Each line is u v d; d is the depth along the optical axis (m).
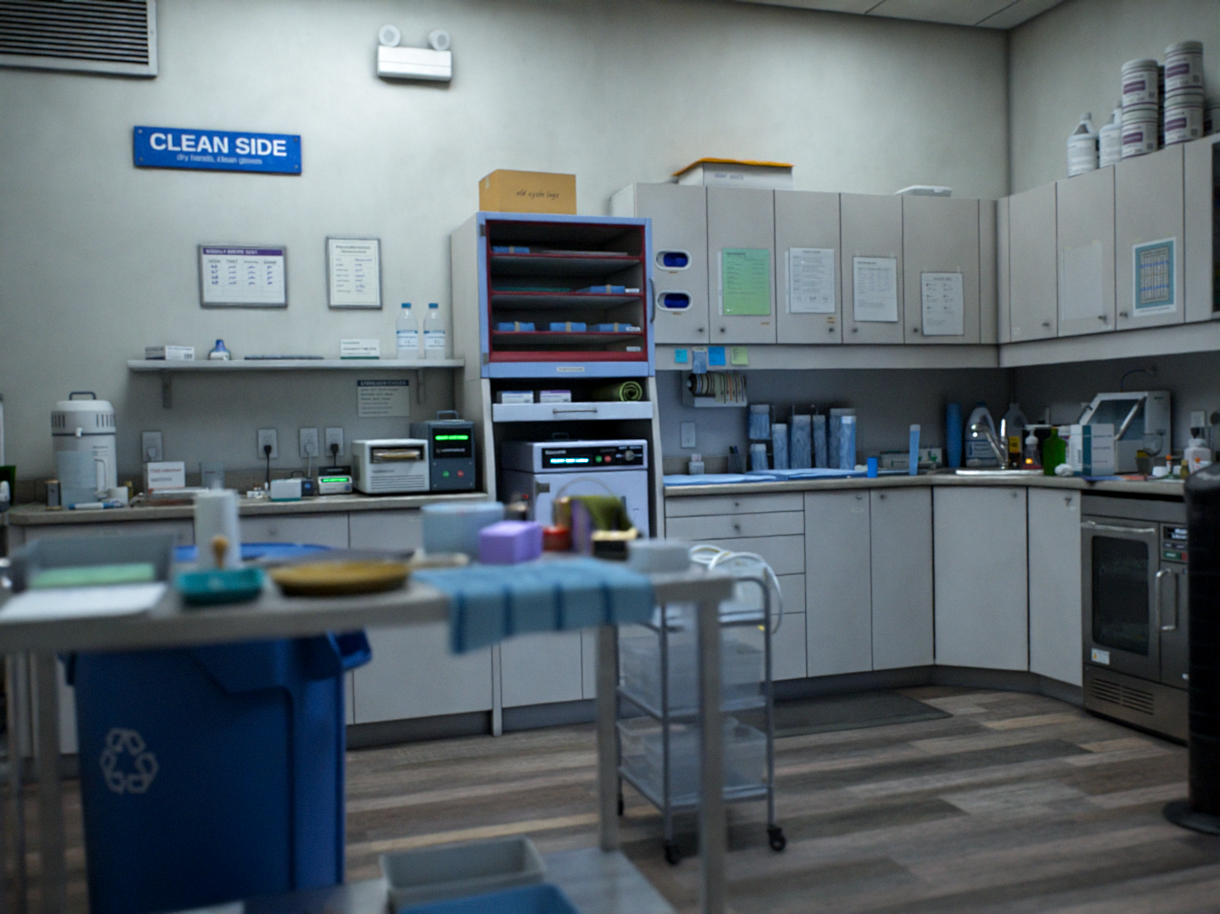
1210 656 3.282
